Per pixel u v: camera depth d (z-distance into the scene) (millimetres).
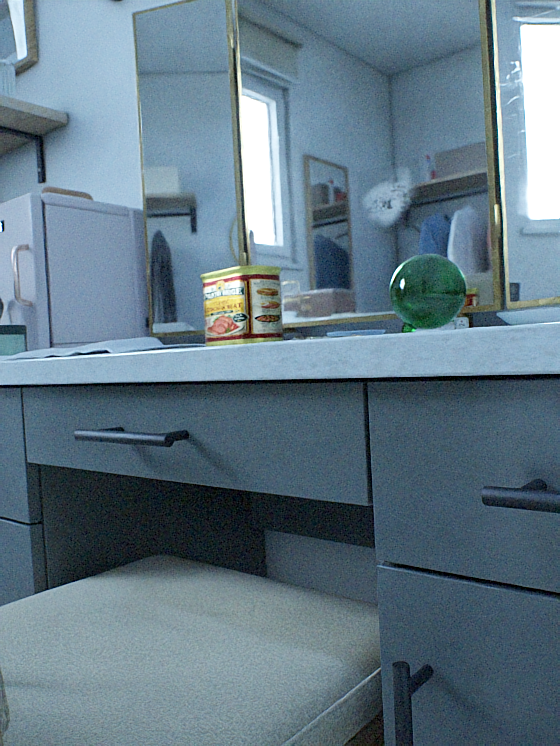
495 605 425
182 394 610
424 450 452
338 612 657
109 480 897
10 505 834
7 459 832
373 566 1007
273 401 538
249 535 1116
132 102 1316
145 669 567
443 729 454
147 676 551
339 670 540
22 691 527
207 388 588
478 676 435
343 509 998
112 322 1105
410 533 463
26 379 752
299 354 493
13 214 1031
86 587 759
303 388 517
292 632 617
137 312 1148
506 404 413
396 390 464
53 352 825
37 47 1530
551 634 403
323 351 478
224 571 805
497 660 426
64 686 538
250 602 690
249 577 777
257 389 549
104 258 1096
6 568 851
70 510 849
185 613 682
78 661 589
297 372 495
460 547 439
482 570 430
